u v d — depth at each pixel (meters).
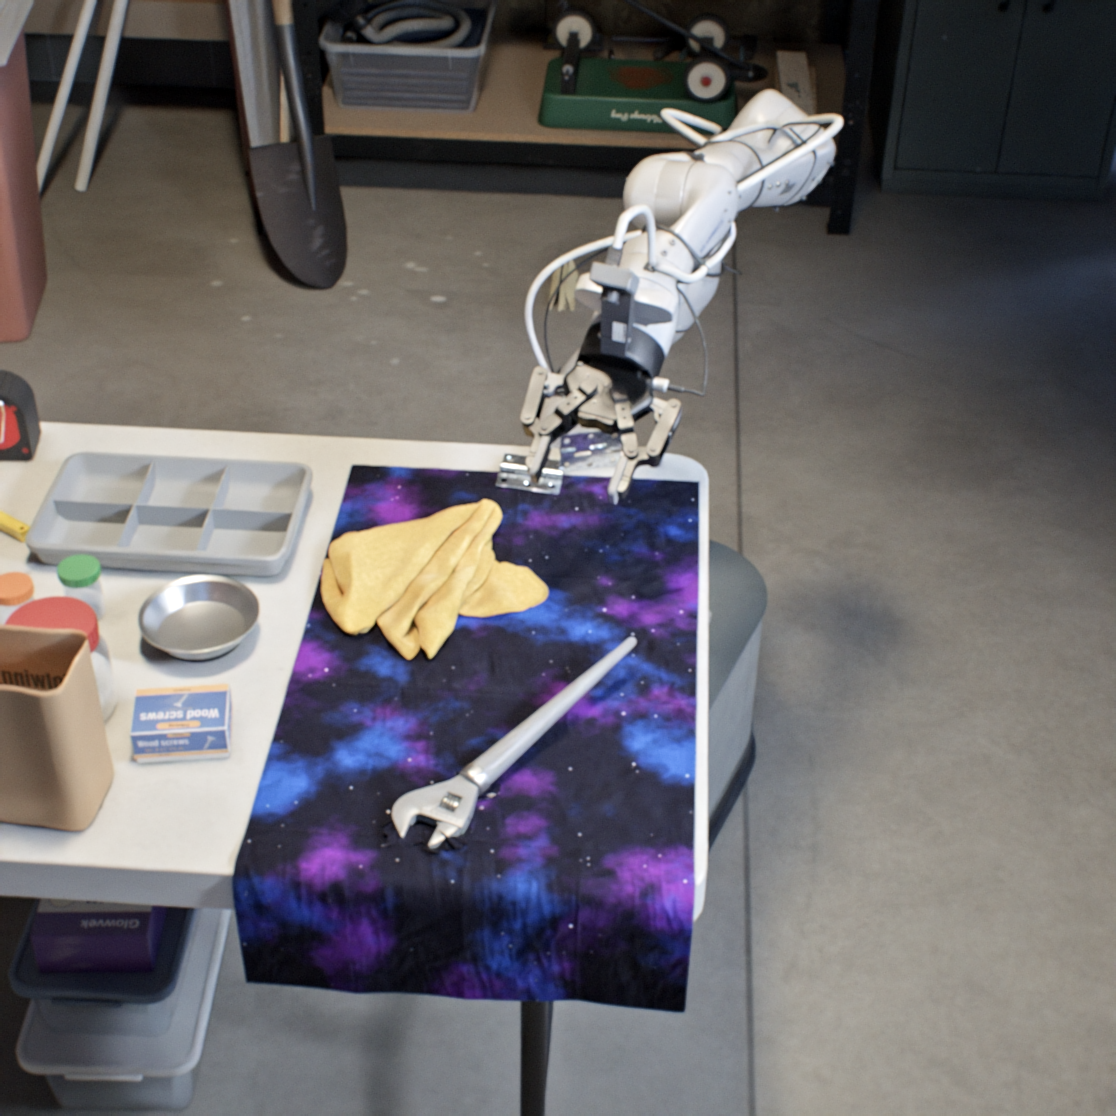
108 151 4.108
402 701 1.529
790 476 3.101
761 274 3.683
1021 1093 2.095
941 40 3.760
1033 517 3.015
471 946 1.390
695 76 3.671
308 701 1.528
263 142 3.742
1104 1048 2.148
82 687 1.360
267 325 3.488
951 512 3.023
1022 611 2.813
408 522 1.703
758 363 3.401
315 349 3.419
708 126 1.922
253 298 3.573
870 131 4.252
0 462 1.809
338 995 2.195
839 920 2.302
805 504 3.035
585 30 3.870
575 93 3.742
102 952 1.917
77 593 1.583
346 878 1.368
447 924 1.378
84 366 3.357
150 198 3.920
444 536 1.679
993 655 2.726
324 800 1.434
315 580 1.663
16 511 1.743
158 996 1.916
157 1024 2.013
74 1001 1.915
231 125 4.232
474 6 4.239
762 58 4.090
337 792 1.442
